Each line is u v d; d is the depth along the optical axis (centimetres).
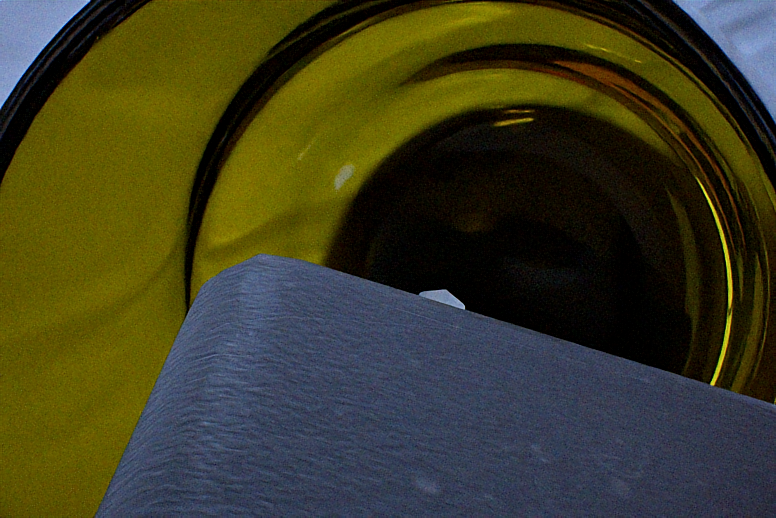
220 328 5.1
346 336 5.2
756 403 5.8
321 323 5.3
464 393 5.1
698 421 5.5
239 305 5.3
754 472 5.2
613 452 5.0
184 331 5.3
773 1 20.9
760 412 5.7
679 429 5.3
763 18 21.0
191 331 5.2
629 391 5.5
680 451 5.2
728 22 21.1
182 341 5.2
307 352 5.0
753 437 5.5
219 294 5.4
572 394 5.3
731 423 5.5
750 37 21.0
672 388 5.7
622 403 5.4
